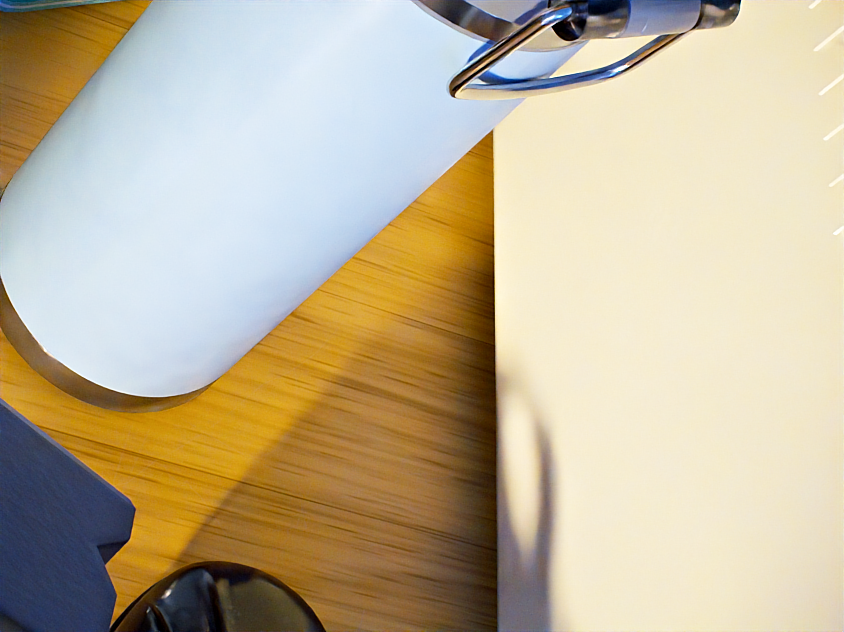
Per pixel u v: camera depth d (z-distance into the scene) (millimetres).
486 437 687
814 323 546
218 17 500
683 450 580
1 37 656
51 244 572
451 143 506
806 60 580
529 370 661
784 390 549
